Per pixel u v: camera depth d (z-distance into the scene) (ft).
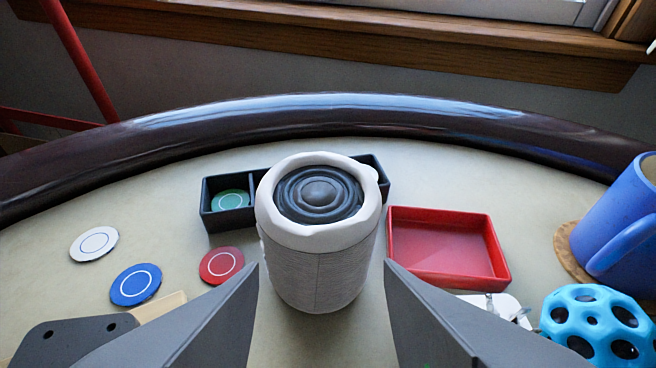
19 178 0.984
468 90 2.106
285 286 0.707
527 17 1.872
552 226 1.031
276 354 0.722
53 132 3.572
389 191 1.133
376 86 2.249
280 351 0.727
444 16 1.958
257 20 1.991
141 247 0.927
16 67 3.025
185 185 1.127
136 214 1.021
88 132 1.158
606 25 1.756
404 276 0.348
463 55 1.924
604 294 0.642
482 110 1.355
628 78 1.791
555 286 0.870
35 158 1.036
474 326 0.235
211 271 0.867
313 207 0.630
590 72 1.818
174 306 0.760
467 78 2.055
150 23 2.301
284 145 1.323
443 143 1.366
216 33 2.226
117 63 2.687
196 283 0.847
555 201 1.118
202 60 2.459
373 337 0.756
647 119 1.955
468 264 0.907
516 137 1.276
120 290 0.819
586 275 0.884
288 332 0.759
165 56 2.518
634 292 0.811
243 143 1.317
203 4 2.020
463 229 1.003
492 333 0.224
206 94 2.678
